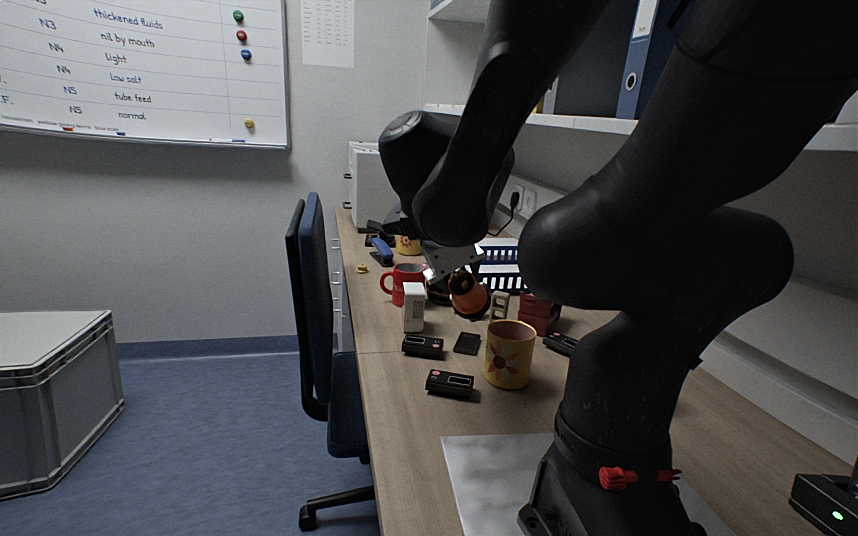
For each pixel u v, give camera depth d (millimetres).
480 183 532
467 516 587
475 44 2134
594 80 998
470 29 2110
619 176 415
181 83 1961
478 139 502
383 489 633
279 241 2254
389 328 1077
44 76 1883
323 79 2073
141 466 1681
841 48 310
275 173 2154
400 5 2044
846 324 722
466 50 2134
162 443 1786
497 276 1291
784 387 832
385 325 1090
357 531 1468
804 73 318
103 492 1585
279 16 1955
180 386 2125
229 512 1512
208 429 1867
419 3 2057
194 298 2259
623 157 417
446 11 1884
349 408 1264
